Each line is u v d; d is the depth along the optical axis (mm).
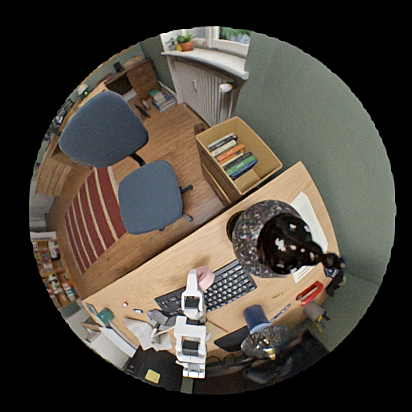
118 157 425
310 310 267
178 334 120
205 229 332
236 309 314
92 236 1047
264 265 124
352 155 161
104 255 1040
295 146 382
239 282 299
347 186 235
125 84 852
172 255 326
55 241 890
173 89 946
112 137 298
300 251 84
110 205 1072
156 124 1144
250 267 140
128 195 577
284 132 384
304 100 197
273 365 102
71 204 1074
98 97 116
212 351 294
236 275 302
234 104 623
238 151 626
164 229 1039
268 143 522
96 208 1070
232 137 625
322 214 334
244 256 141
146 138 413
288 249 98
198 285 206
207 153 507
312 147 307
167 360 222
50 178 595
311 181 342
